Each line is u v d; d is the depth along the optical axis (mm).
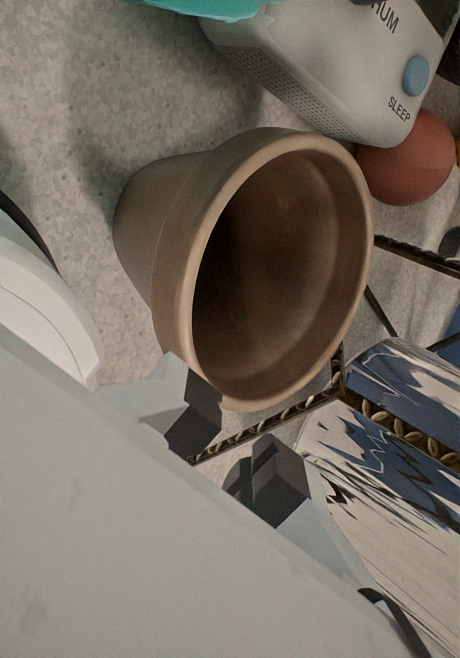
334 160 231
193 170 212
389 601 83
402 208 441
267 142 205
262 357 278
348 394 265
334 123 308
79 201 271
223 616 55
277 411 431
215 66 291
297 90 281
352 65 263
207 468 402
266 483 111
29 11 228
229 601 57
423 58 287
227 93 302
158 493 62
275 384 267
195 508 65
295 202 273
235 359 272
